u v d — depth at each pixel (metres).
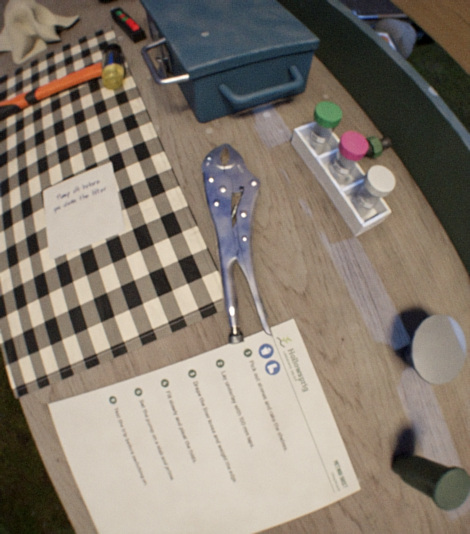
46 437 0.310
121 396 0.329
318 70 0.474
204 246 0.380
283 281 0.371
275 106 0.446
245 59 0.346
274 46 0.344
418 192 0.411
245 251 0.362
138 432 0.318
